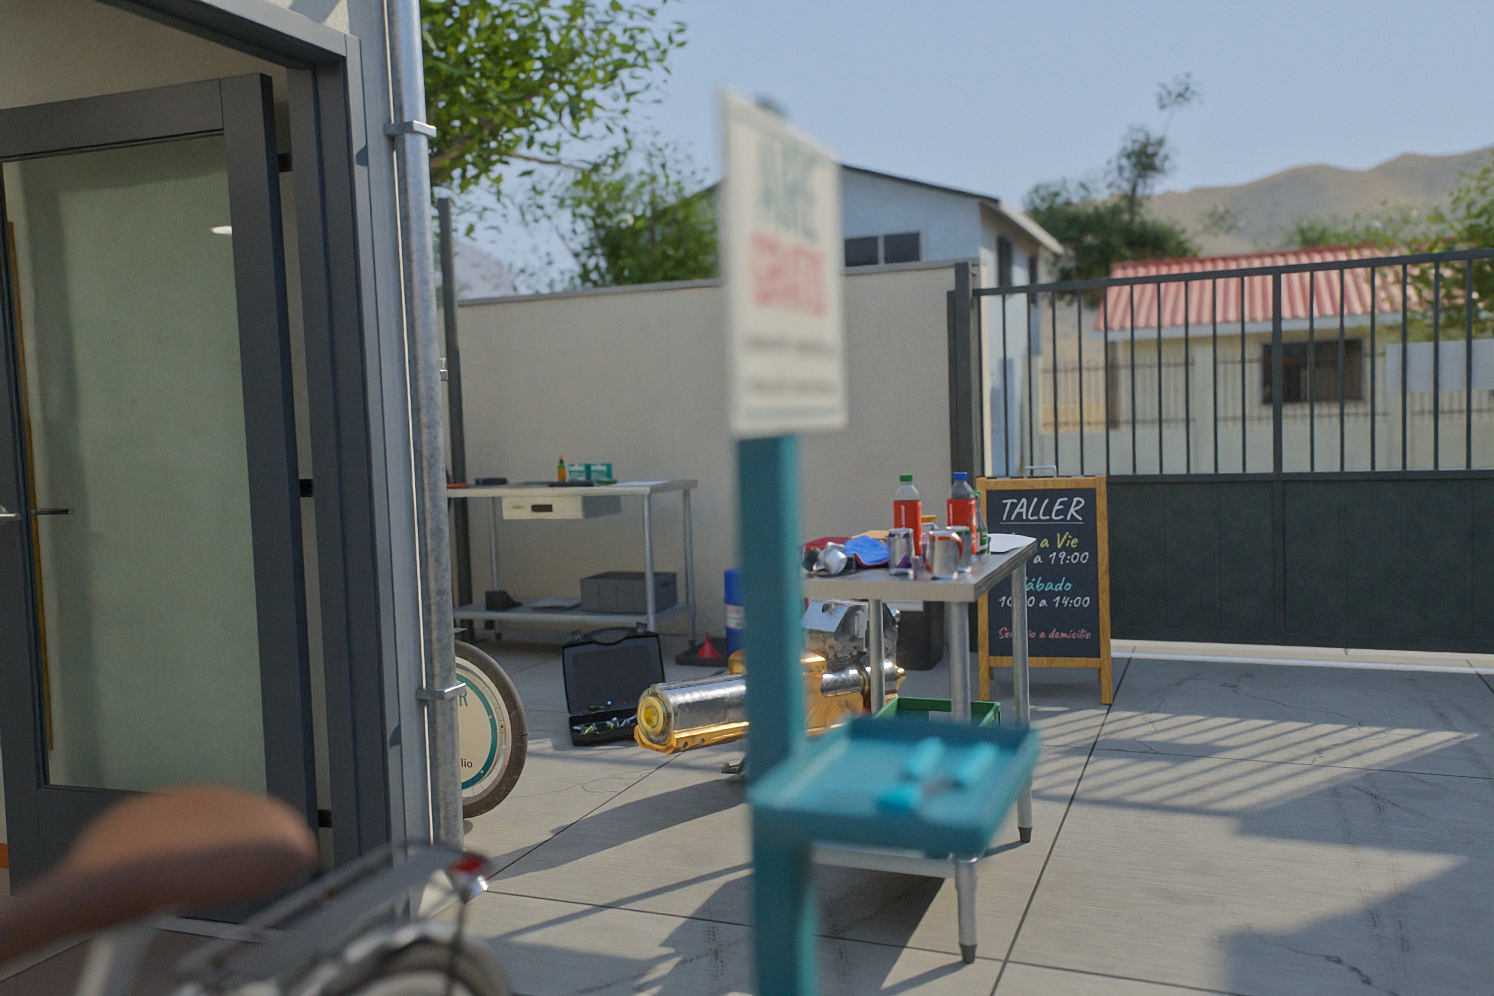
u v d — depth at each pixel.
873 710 3.511
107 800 3.144
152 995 2.670
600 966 2.718
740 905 3.019
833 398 1.236
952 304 5.983
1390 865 3.152
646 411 6.734
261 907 2.999
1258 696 4.926
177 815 0.982
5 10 3.288
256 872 0.937
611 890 3.146
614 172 11.546
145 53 3.123
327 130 2.786
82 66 3.204
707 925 2.910
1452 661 5.451
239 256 2.882
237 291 2.892
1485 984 2.524
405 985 1.282
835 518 6.367
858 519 6.321
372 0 2.861
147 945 2.928
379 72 2.879
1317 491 5.457
